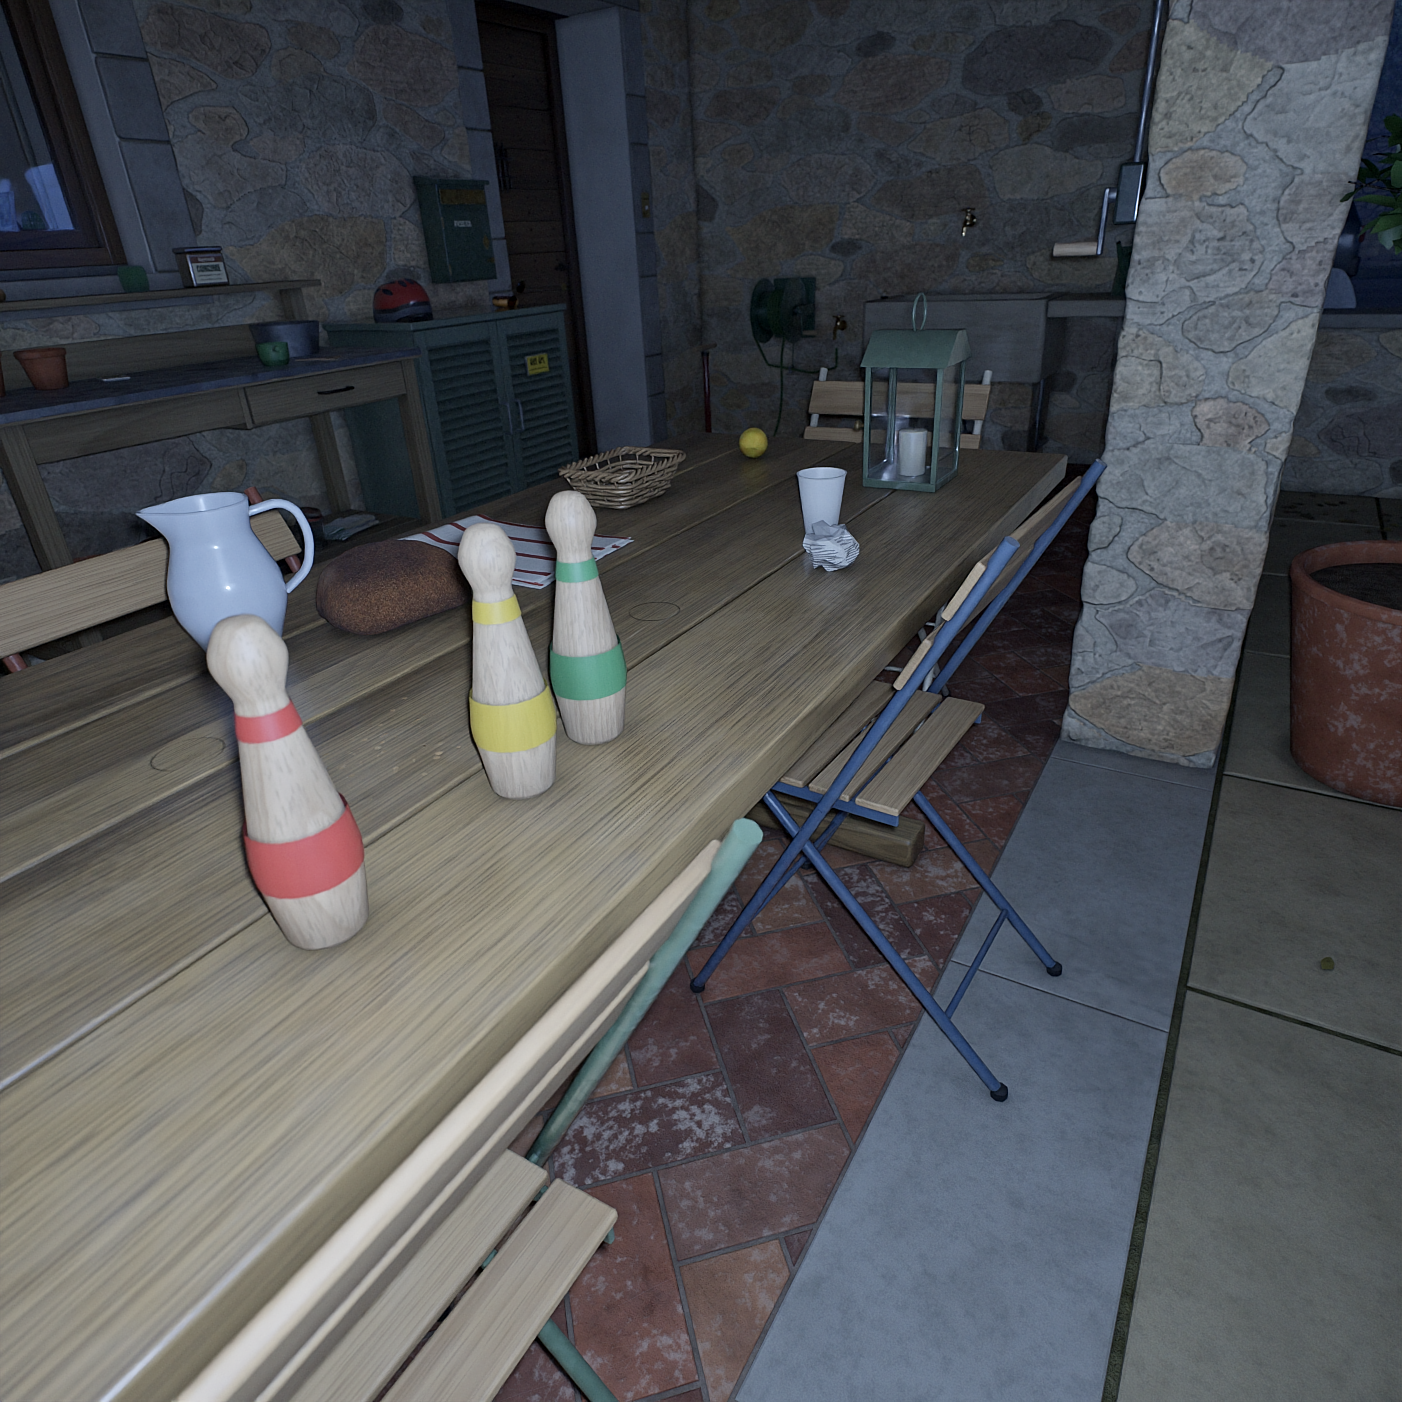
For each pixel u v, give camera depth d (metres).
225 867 0.682
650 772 0.774
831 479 1.304
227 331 3.049
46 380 2.491
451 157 3.784
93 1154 0.466
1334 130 1.563
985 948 1.493
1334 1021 1.457
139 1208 0.438
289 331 2.966
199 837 0.720
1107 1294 1.105
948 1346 1.062
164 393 2.413
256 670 0.511
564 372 3.917
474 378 3.499
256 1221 0.429
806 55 4.709
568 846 0.684
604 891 0.635
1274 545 3.527
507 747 0.713
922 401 2.125
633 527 1.444
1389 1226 1.163
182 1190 0.445
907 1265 1.148
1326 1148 1.263
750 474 1.727
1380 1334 1.053
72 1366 0.376
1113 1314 1.084
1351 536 3.580
